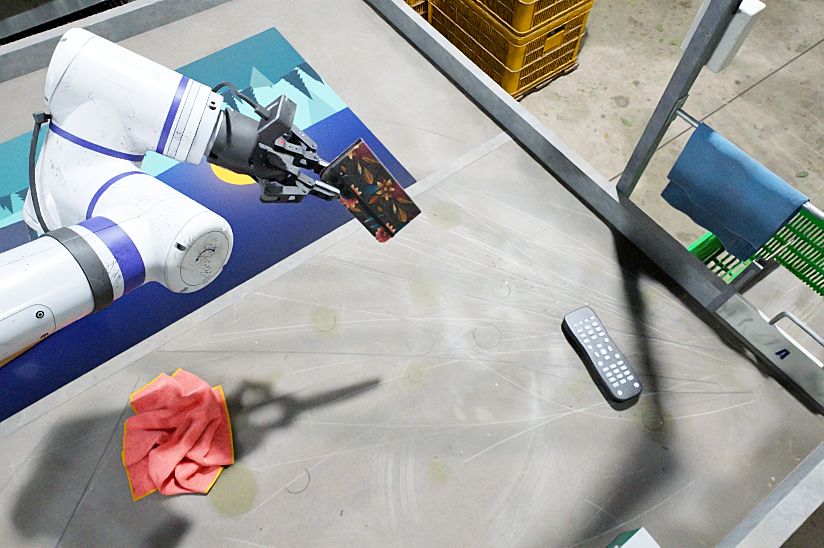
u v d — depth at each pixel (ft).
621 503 3.174
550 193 4.252
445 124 4.608
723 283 3.605
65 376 3.546
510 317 3.743
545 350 3.626
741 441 3.343
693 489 3.211
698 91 8.031
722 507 3.165
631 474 3.250
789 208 2.981
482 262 3.955
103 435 3.373
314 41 5.113
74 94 1.978
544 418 3.409
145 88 2.046
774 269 4.326
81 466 3.287
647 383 3.516
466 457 3.297
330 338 3.673
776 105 7.882
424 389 3.500
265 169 2.331
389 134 4.556
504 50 7.281
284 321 3.735
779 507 2.954
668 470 3.261
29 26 7.364
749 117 7.776
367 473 3.255
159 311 3.765
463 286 3.860
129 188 2.014
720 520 3.132
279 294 3.835
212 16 5.283
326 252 4.001
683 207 3.691
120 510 3.169
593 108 7.885
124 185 2.021
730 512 3.152
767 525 2.912
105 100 2.008
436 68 4.935
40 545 3.089
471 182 4.309
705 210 3.545
